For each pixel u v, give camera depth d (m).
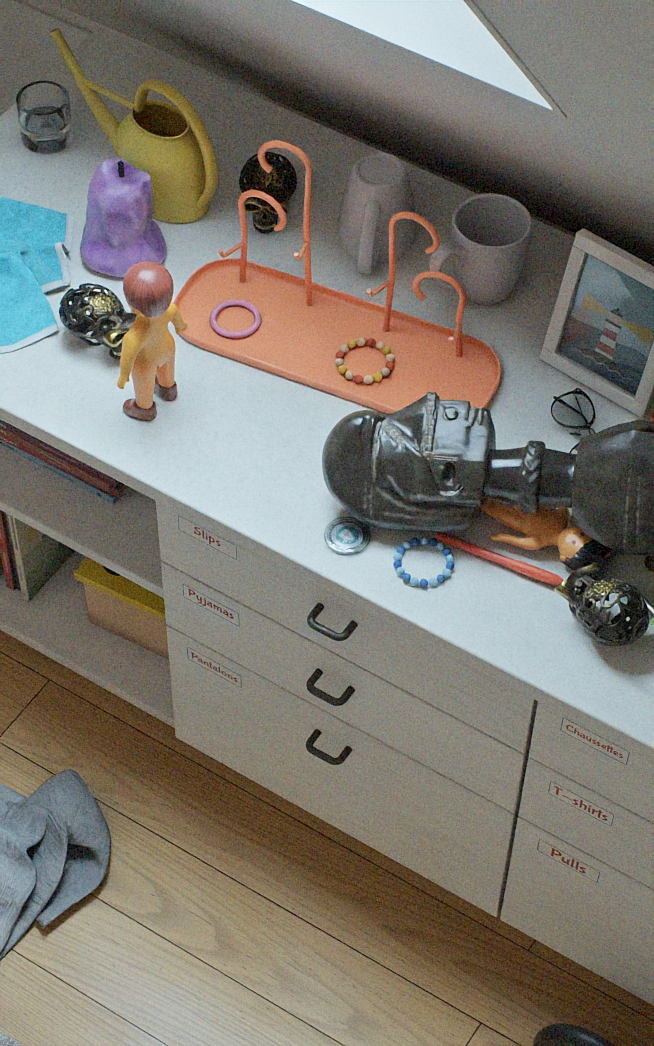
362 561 2.085
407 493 2.052
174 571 2.260
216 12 2.205
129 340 2.084
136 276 2.039
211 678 2.386
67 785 2.555
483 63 1.820
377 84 2.167
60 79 2.504
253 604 2.215
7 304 2.272
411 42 1.842
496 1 1.470
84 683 2.707
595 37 1.432
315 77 2.347
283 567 2.106
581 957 2.363
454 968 2.479
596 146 1.888
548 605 2.057
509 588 2.069
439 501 2.048
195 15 2.309
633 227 2.316
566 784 2.119
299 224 2.365
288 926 2.507
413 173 2.419
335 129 2.753
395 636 2.102
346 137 2.453
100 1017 2.432
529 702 2.049
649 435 1.977
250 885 2.539
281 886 2.539
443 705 2.144
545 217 2.624
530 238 2.359
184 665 2.401
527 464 2.025
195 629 2.326
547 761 2.108
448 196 2.397
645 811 2.071
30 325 2.251
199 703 2.447
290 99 2.679
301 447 2.171
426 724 2.190
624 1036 2.431
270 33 2.169
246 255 2.271
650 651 2.027
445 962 2.483
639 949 2.275
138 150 2.304
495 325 2.279
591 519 2.009
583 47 1.484
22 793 2.608
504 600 2.060
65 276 2.304
